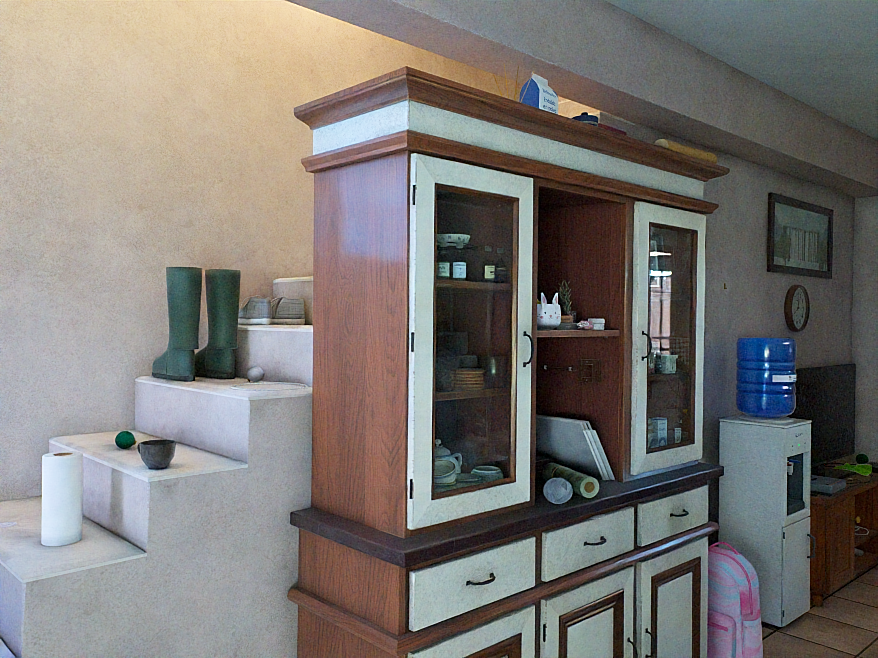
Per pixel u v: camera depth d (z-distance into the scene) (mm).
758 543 3526
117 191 2477
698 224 2718
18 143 2277
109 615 1733
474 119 1931
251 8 2803
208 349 2478
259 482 1993
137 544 1831
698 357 2735
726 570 3224
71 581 1675
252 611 1986
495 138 1988
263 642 2010
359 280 1922
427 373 1809
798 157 3857
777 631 3461
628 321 2451
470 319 2266
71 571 1674
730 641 3032
